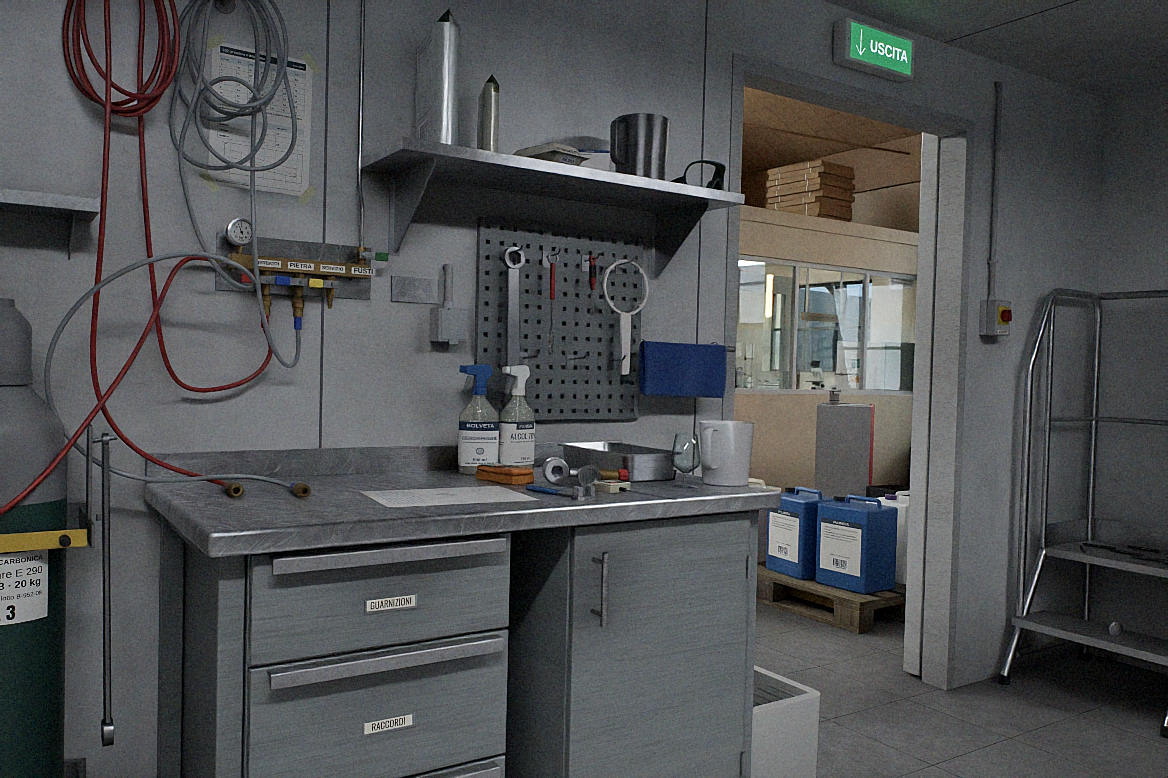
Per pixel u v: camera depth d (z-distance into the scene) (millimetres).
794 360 8601
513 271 2257
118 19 1808
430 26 2169
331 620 1481
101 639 1831
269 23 1873
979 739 2923
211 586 1642
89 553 1813
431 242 2190
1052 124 3624
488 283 2255
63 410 1780
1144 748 2885
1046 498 3562
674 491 1933
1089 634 3259
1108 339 3816
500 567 1649
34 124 1737
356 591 1502
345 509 1589
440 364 2214
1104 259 3832
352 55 2068
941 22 3045
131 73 1824
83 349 1795
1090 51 3278
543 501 1742
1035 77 3548
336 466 2061
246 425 1970
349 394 2093
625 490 1874
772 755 2291
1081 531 3727
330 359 2066
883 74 3021
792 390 8600
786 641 3931
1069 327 3745
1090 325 3833
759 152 11431
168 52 1785
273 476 1986
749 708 2031
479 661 1632
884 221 10200
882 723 3036
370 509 1596
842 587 4286
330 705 1485
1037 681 3497
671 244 2492
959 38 3180
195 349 1908
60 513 1621
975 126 3349
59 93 1757
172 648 1837
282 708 1442
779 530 4598
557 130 2372
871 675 3516
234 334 1950
